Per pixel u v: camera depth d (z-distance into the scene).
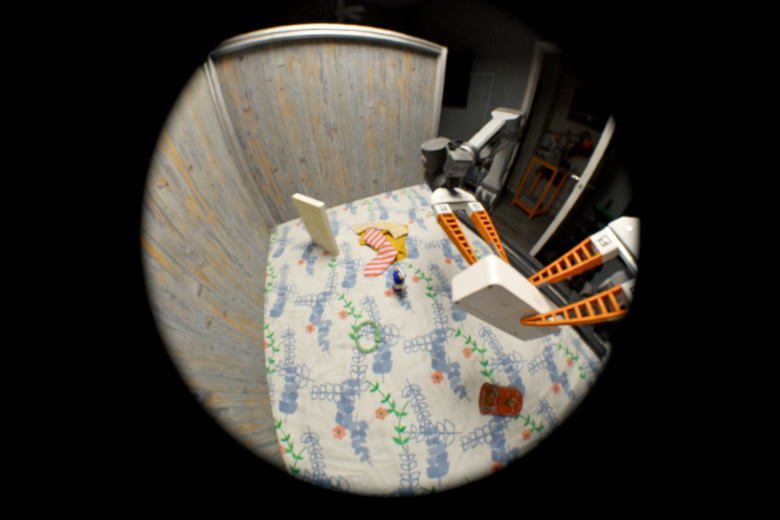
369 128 0.613
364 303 0.416
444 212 0.257
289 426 0.189
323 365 0.296
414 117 0.668
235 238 0.344
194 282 0.171
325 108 0.485
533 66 0.811
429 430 0.202
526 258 0.492
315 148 0.561
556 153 1.389
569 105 1.357
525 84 0.974
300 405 0.226
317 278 0.471
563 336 0.290
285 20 1.103
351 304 0.413
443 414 0.223
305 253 0.547
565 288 0.374
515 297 0.125
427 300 0.421
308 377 0.272
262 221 0.562
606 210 0.707
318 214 0.422
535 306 0.127
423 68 0.524
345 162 0.660
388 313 0.396
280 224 0.674
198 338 0.138
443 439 0.186
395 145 0.722
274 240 0.596
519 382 0.241
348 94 0.488
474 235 0.619
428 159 0.301
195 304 0.158
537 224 1.881
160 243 0.115
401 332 0.359
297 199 0.437
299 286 0.447
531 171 2.158
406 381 0.278
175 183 0.155
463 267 0.502
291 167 0.556
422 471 0.142
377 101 0.552
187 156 0.186
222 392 0.129
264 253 0.505
